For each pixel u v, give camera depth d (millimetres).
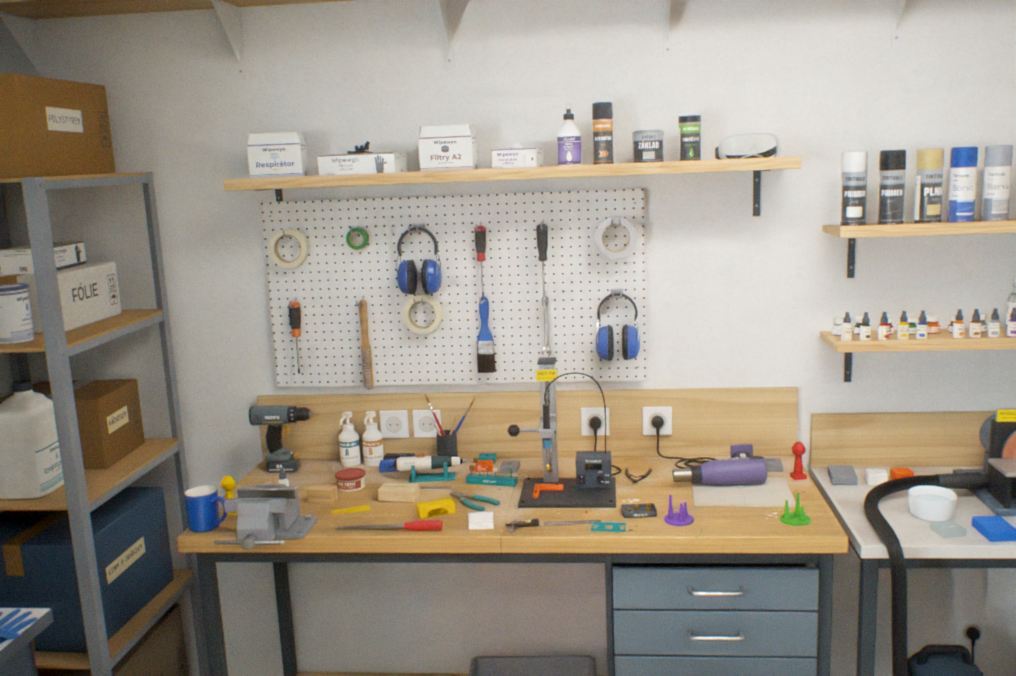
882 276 2646
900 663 2169
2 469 2384
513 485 2582
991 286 2624
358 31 2646
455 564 2943
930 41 2513
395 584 2976
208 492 2403
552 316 2732
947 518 2330
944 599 2818
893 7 2501
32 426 2373
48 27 2725
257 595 3028
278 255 2748
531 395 2786
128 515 2659
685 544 2206
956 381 2686
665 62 2586
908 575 2813
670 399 2749
